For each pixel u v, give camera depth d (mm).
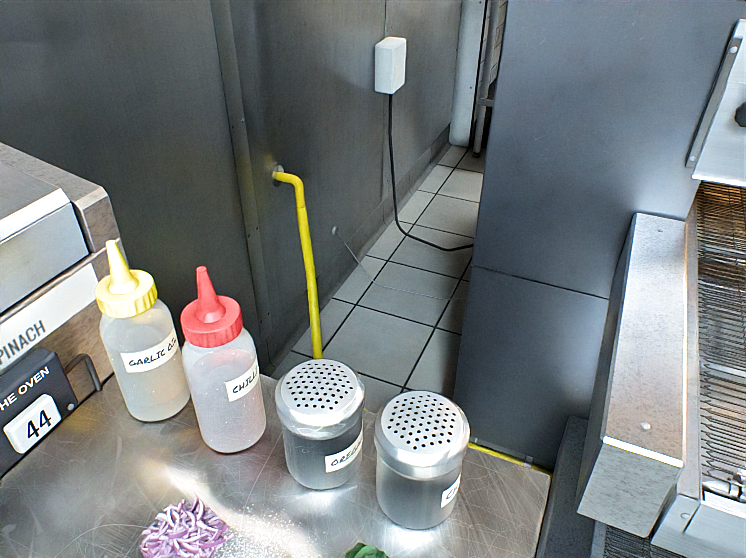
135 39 1031
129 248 1141
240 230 1490
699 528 596
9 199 463
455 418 429
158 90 1110
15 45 838
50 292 492
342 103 1855
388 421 426
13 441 462
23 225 456
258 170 1498
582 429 1217
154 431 530
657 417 611
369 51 1948
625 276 812
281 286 1778
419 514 442
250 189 1479
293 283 1849
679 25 790
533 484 489
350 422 442
